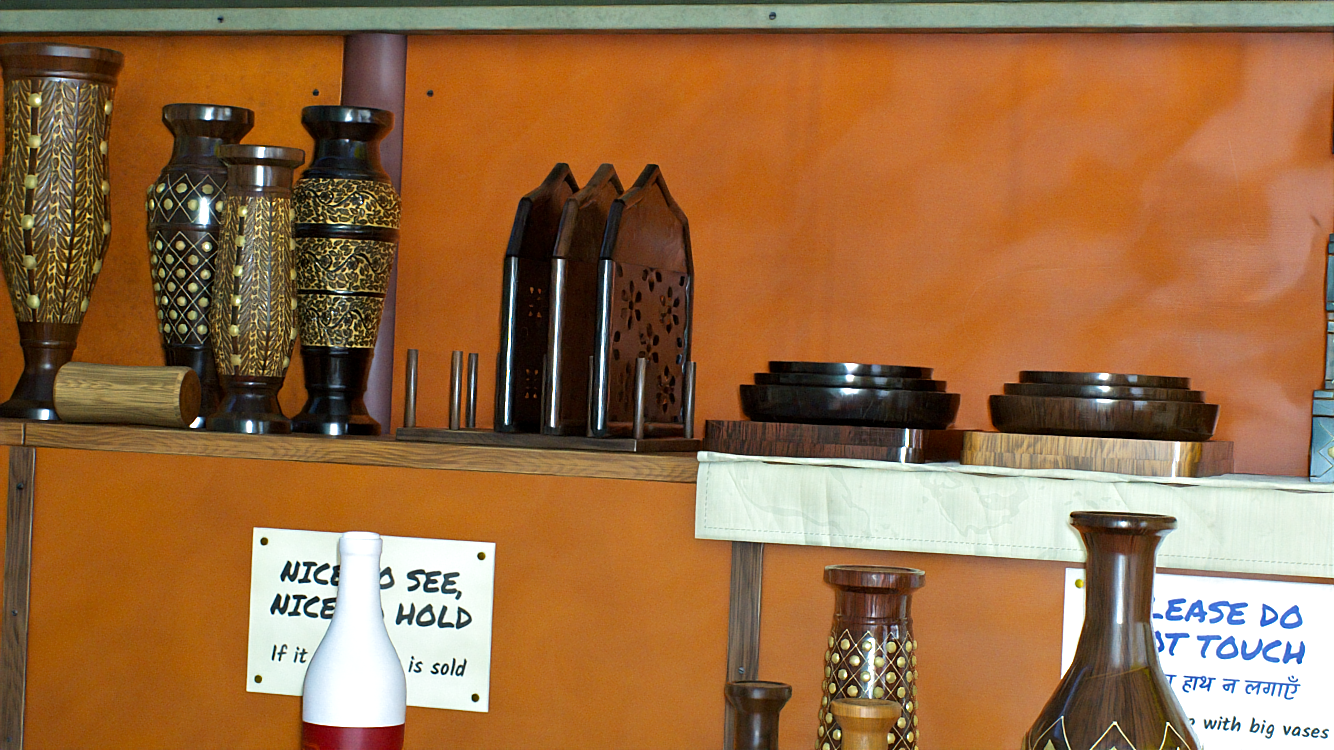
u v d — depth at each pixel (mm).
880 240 2609
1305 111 2477
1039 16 2524
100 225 2759
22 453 2560
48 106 2731
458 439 2475
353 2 2784
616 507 2363
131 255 2884
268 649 2472
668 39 2686
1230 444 2416
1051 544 2224
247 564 2482
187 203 2659
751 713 2112
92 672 2535
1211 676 2187
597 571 2368
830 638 2188
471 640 2405
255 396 2546
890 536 2266
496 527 2400
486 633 2400
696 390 2669
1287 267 2480
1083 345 2541
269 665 2471
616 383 2434
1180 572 2199
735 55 2662
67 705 2543
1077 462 2240
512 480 2396
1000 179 2571
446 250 2762
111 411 2588
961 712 2257
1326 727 2156
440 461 2418
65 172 2734
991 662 2249
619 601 2360
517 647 2391
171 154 2871
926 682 2267
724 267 2662
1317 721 2158
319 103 2813
